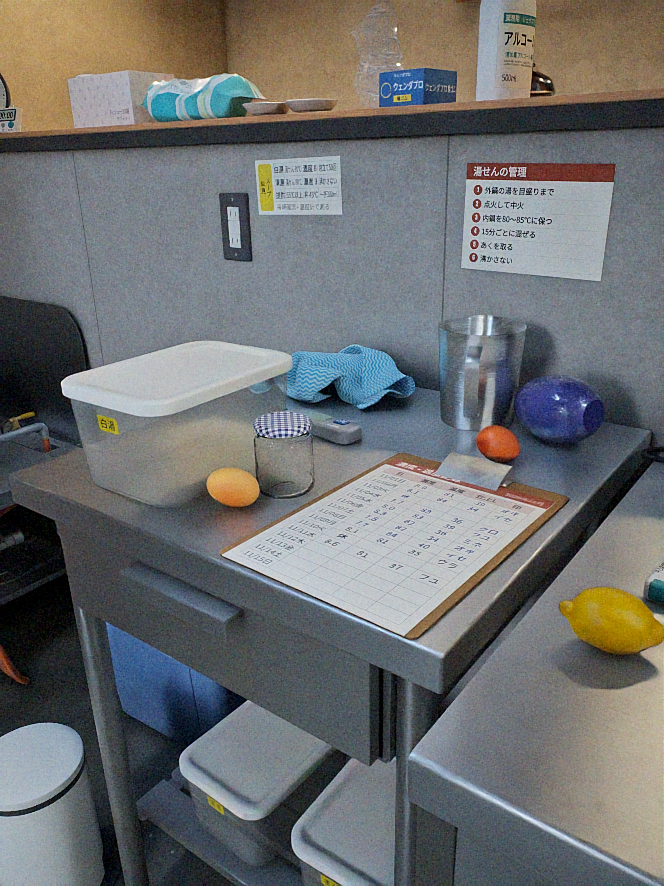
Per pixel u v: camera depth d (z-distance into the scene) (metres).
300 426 0.785
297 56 2.548
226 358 0.900
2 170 1.726
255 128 1.223
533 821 0.418
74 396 0.792
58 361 1.815
